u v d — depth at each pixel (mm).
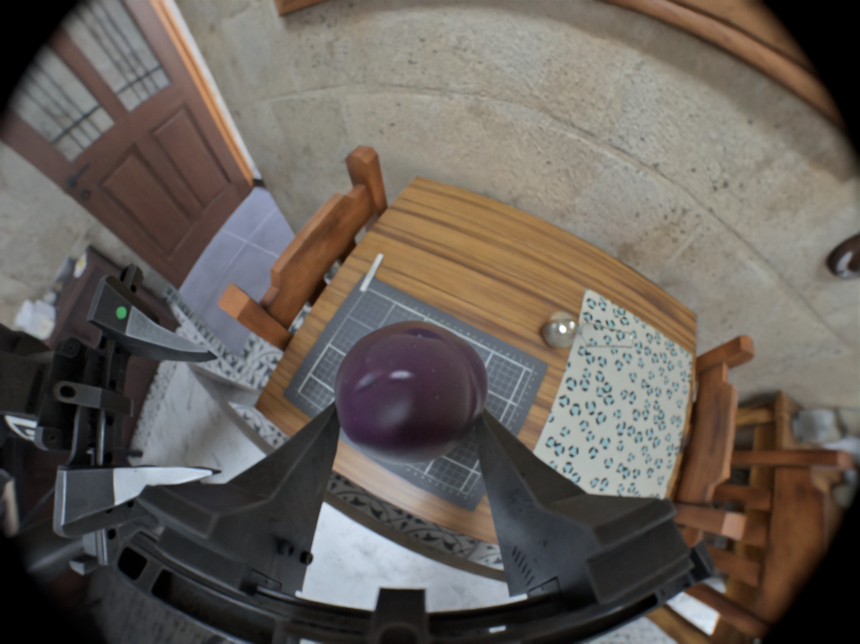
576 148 310
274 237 1378
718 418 221
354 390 70
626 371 334
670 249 330
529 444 311
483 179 472
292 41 276
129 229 777
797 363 198
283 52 303
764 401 331
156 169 785
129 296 85
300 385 353
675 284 375
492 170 442
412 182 506
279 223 1422
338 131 500
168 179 896
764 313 225
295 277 363
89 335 605
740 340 215
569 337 320
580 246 429
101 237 697
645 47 115
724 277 266
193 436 296
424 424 63
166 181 889
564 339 321
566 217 442
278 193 869
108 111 382
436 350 78
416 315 386
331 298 408
